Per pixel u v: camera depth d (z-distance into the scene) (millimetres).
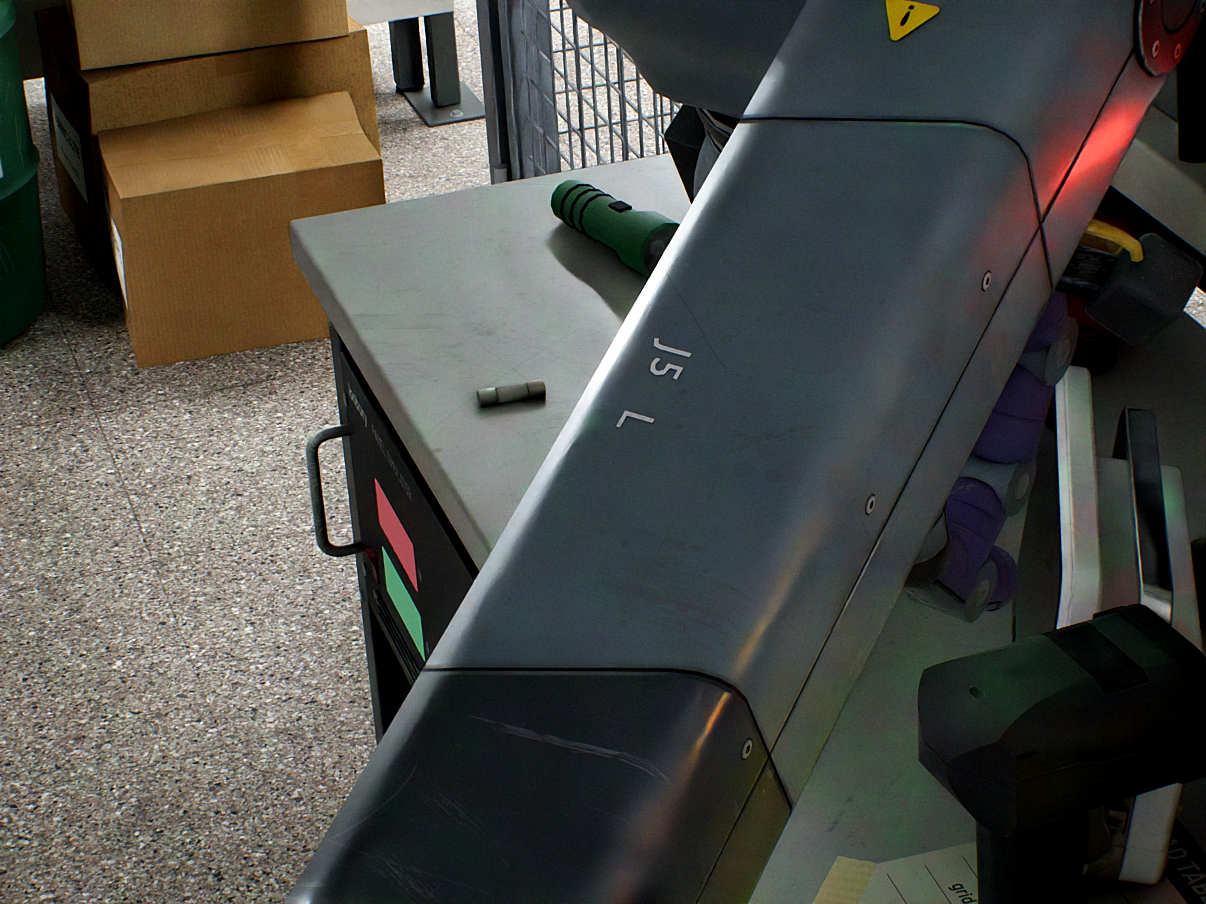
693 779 491
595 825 482
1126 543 1197
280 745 2869
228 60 3823
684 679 495
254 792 2798
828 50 567
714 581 504
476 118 4365
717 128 690
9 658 3048
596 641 503
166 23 3778
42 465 3438
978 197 544
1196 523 1446
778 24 615
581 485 523
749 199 551
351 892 485
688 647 498
